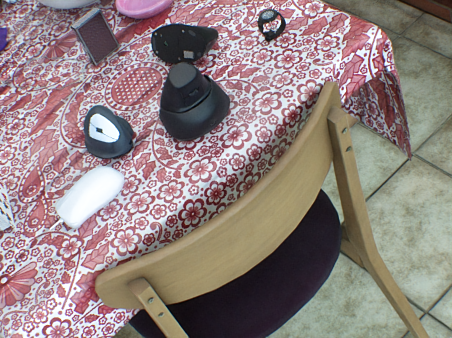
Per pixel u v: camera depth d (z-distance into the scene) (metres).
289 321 1.855
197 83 1.194
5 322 1.101
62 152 1.313
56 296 1.105
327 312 1.840
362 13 2.482
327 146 1.199
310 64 1.260
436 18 2.367
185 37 1.324
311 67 1.254
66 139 1.332
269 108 1.221
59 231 1.199
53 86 1.440
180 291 1.135
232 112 1.251
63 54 1.496
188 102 1.205
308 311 1.857
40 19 1.606
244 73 1.301
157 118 1.295
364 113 1.536
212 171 1.182
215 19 1.419
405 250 1.882
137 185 1.211
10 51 1.565
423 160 2.042
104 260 1.127
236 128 1.218
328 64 1.250
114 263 1.129
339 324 1.810
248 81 1.286
